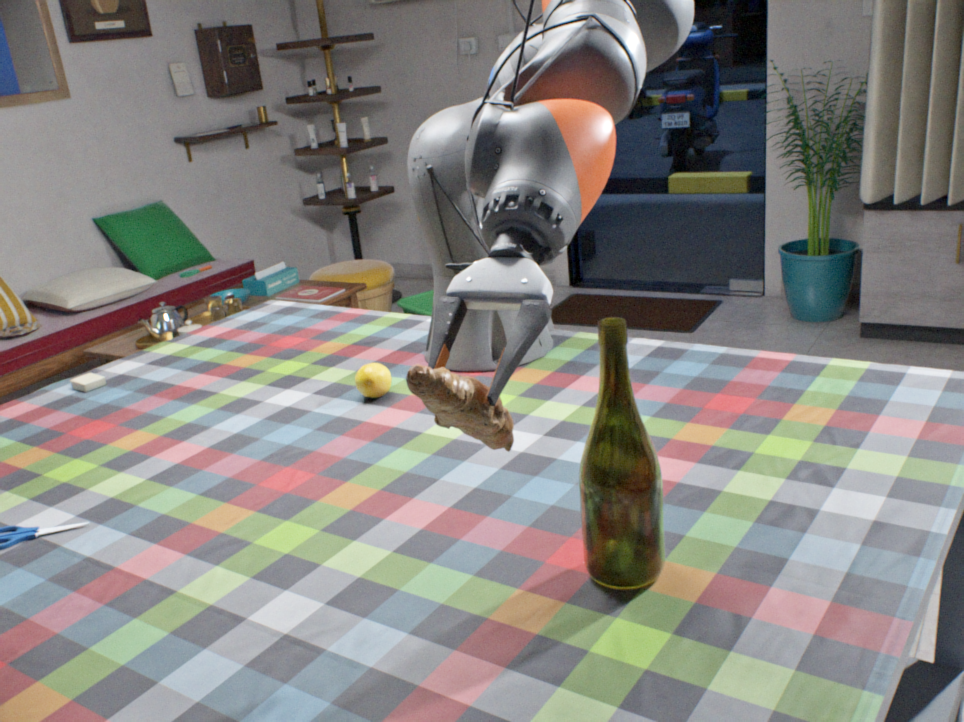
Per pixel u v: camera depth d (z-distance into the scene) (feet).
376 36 15.960
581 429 4.460
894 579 3.080
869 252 11.366
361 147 14.900
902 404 4.338
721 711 2.594
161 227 13.109
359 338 6.203
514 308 3.028
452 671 2.880
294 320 6.781
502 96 3.464
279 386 5.487
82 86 12.490
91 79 12.594
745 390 4.690
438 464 4.268
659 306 14.086
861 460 3.872
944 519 3.386
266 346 6.258
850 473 3.779
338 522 3.854
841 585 3.080
